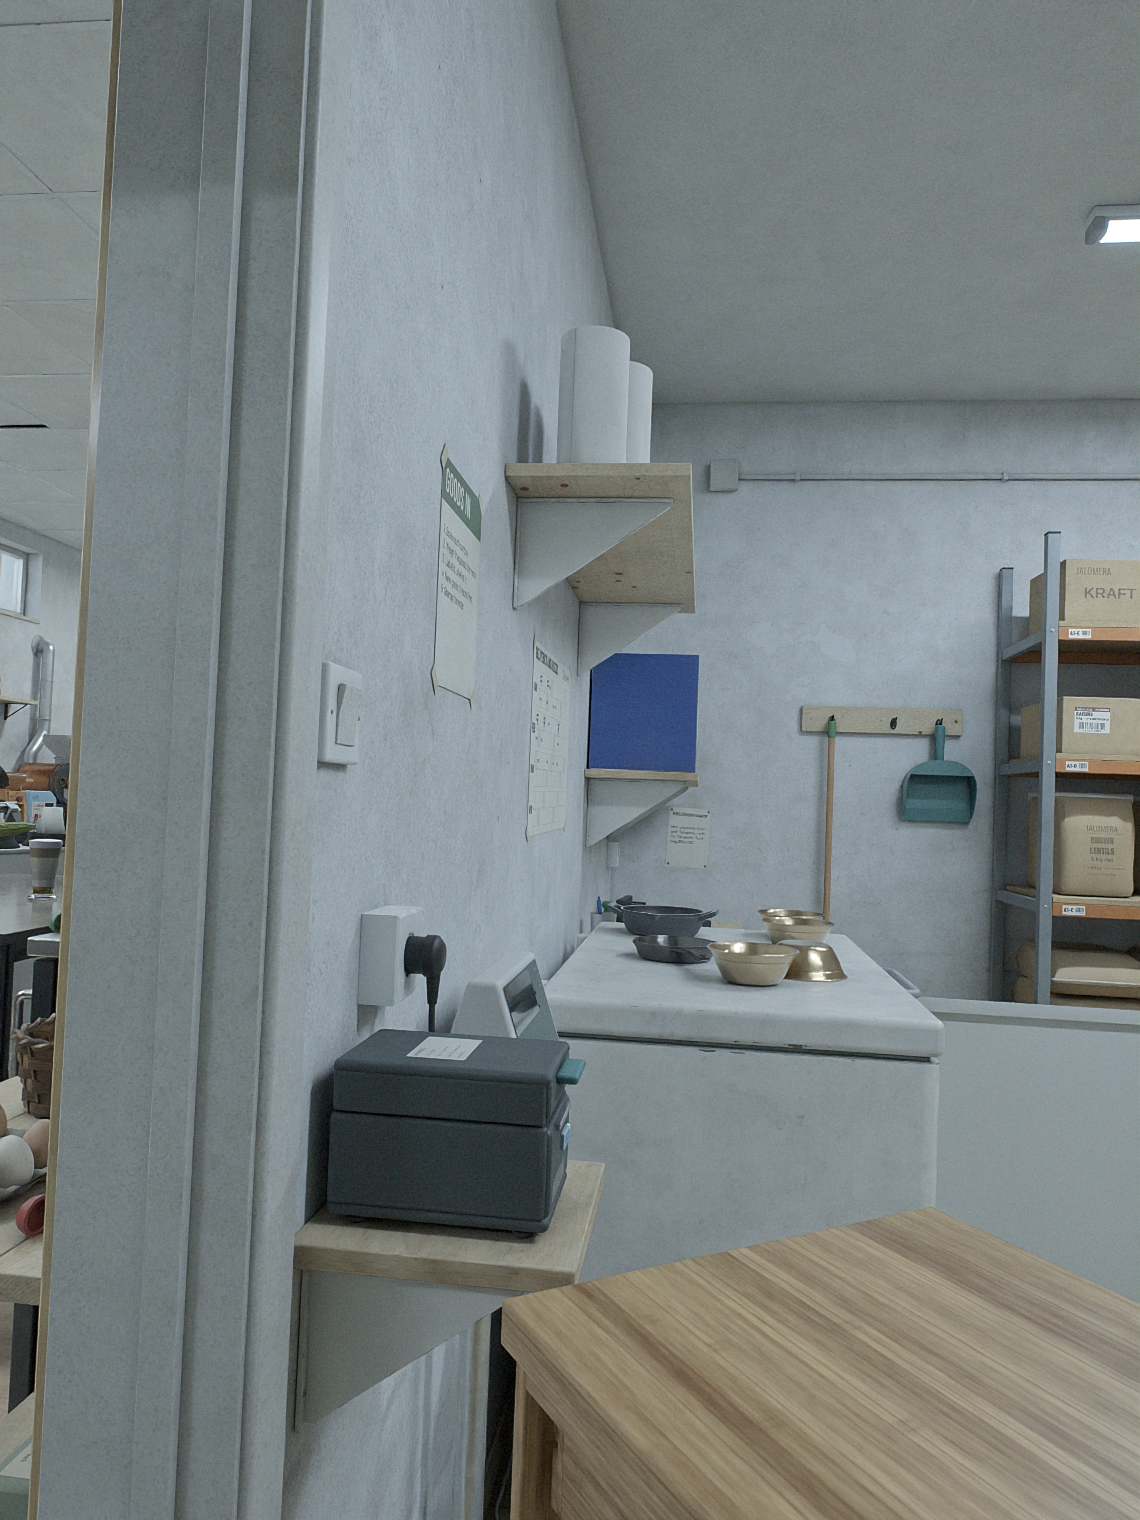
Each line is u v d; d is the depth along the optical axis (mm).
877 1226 760
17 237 3134
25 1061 1228
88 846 765
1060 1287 673
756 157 2289
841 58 1978
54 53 2334
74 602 7305
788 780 3611
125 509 772
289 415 762
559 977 1775
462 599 1311
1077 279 2752
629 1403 524
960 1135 1914
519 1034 1165
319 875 854
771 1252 709
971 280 2779
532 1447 609
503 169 1472
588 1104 1583
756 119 2163
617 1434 508
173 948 741
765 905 3604
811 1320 616
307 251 768
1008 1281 679
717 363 3362
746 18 1887
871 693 3588
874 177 2345
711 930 2530
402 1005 1110
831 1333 602
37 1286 841
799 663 3623
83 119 2563
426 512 1136
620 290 2908
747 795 3627
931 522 3585
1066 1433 513
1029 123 2142
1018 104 2086
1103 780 3480
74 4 2187
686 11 1876
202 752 744
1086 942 3467
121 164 784
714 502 3683
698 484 3692
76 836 767
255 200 769
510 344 1565
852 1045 1537
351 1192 841
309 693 782
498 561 1532
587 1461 573
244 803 751
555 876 2257
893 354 3246
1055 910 3000
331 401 806
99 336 787
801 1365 566
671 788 2811
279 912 752
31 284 3428
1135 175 2300
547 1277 781
